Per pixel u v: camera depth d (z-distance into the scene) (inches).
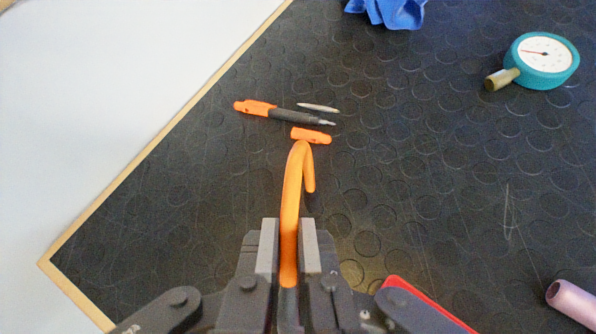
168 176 13.89
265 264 4.14
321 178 13.18
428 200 12.36
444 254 11.44
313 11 17.59
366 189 12.79
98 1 10.58
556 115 13.44
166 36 13.41
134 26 12.03
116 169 14.60
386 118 14.15
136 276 12.11
